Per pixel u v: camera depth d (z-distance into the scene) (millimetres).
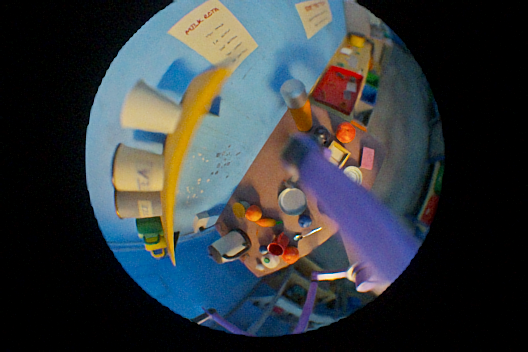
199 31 80
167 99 88
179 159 90
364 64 363
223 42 136
